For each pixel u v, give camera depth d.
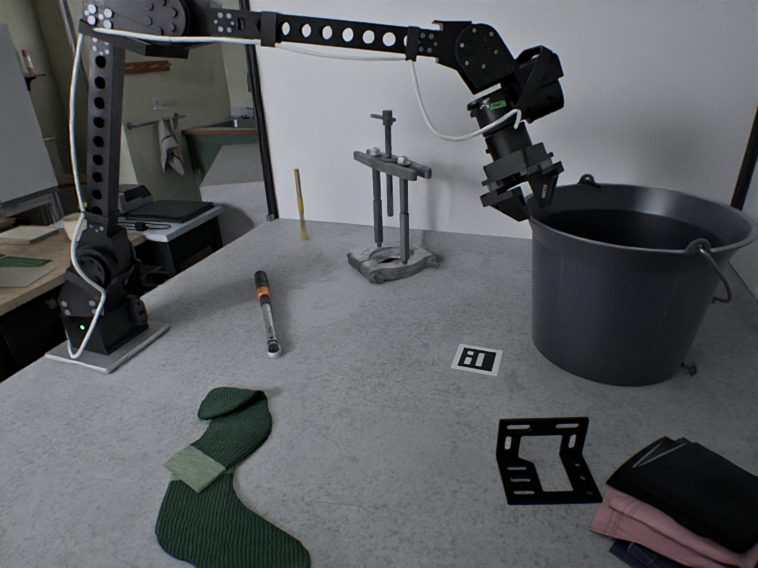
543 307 0.707
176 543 0.472
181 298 0.977
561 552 0.453
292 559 0.453
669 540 0.443
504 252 1.128
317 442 0.600
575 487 0.516
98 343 0.770
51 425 0.642
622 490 0.503
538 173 0.621
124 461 0.580
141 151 3.190
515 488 0.519
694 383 0.670
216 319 0.892
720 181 0.998
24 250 1.729
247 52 1.216
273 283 1.024
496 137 0.625
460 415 0.634
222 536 0.478
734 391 0.649
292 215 1.414
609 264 0.584
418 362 0.746
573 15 0.960
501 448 0.557
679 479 0.492
